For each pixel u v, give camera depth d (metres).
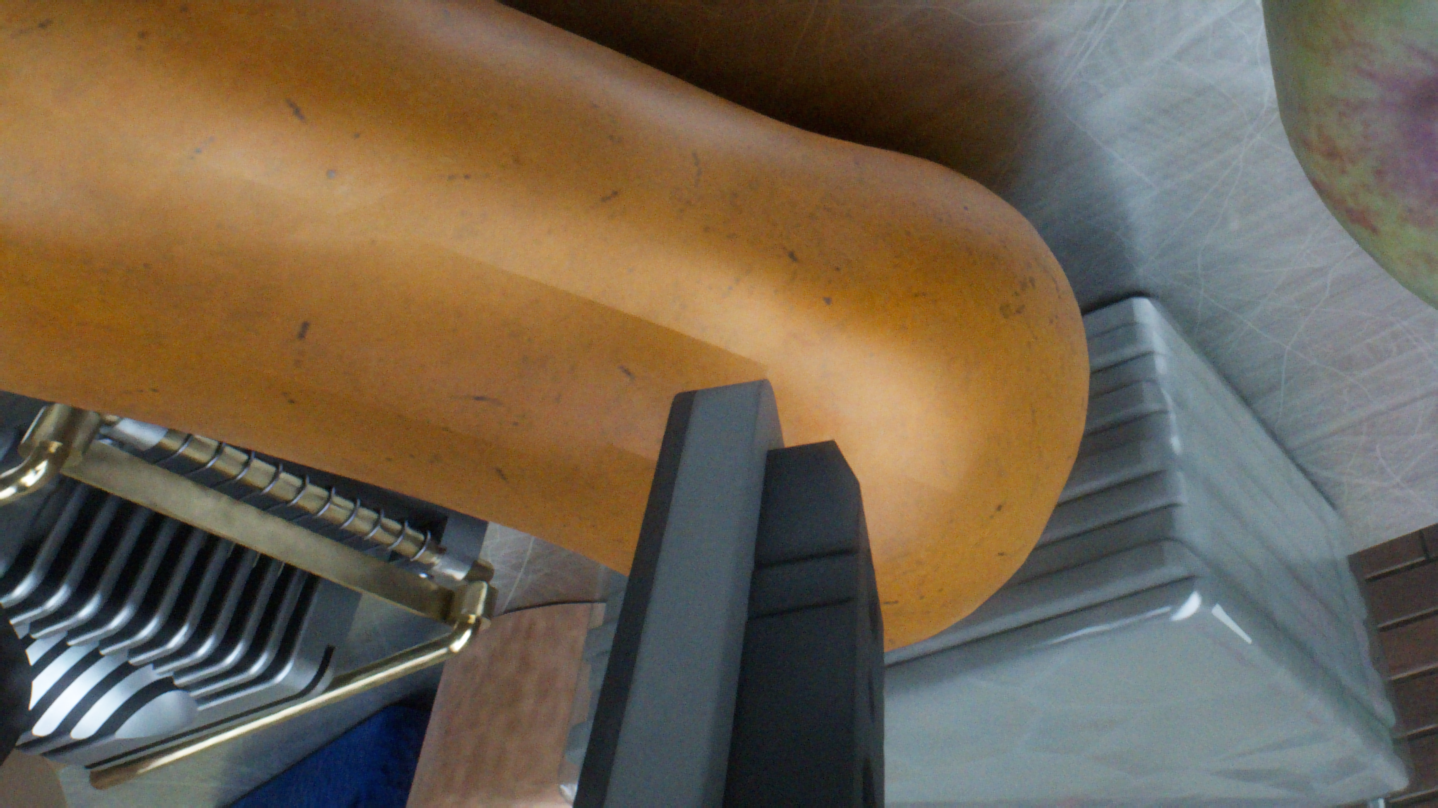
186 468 0.187
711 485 0.080
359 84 0.105
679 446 0.084
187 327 0.099
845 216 0.127
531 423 0.110
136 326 0.098
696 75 0.149
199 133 0.097
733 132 0.127
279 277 0.100
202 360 0.100
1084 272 0.185
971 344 0.126
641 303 0.112
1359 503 0.250
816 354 0.119
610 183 0.114
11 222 0.092
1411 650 1.450
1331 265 0.190
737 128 0.129
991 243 0.136
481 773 0.222
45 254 0.094
